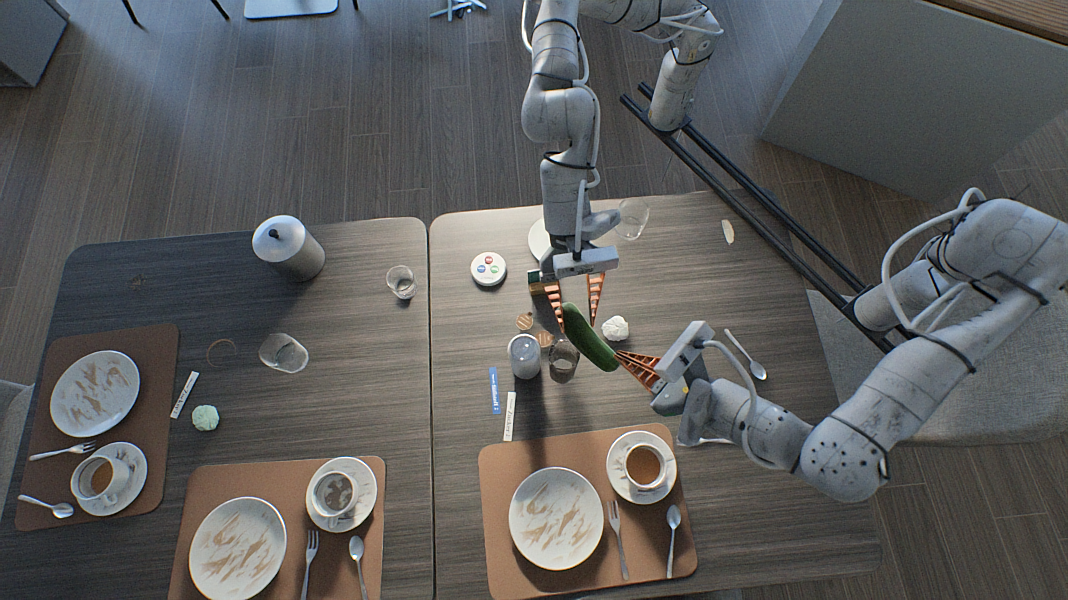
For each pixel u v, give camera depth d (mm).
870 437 572
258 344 1229
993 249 574
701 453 1131
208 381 1199
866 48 1763
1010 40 1548
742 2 2610
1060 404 1082
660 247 1307
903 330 1205
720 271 1282
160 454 1138
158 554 1072
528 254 1304
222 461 1136
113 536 1085
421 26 2576
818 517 1083
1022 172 2242
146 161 2311
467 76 2462
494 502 1097
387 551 1069
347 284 1280
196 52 2532
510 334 1231
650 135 2331
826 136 2143
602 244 1311
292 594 1040
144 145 2342
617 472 1103
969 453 1837
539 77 752
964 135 1865
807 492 1101
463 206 2213
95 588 1051
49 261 2142
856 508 1089
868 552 1059
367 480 1102
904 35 1672
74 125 2385
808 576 1045
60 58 2528
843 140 2121
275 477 1119
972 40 1595
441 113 2387
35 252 2157
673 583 1043
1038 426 1104
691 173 2259
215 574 1047
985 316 578
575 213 792
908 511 1773
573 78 779
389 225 1337
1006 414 1173
